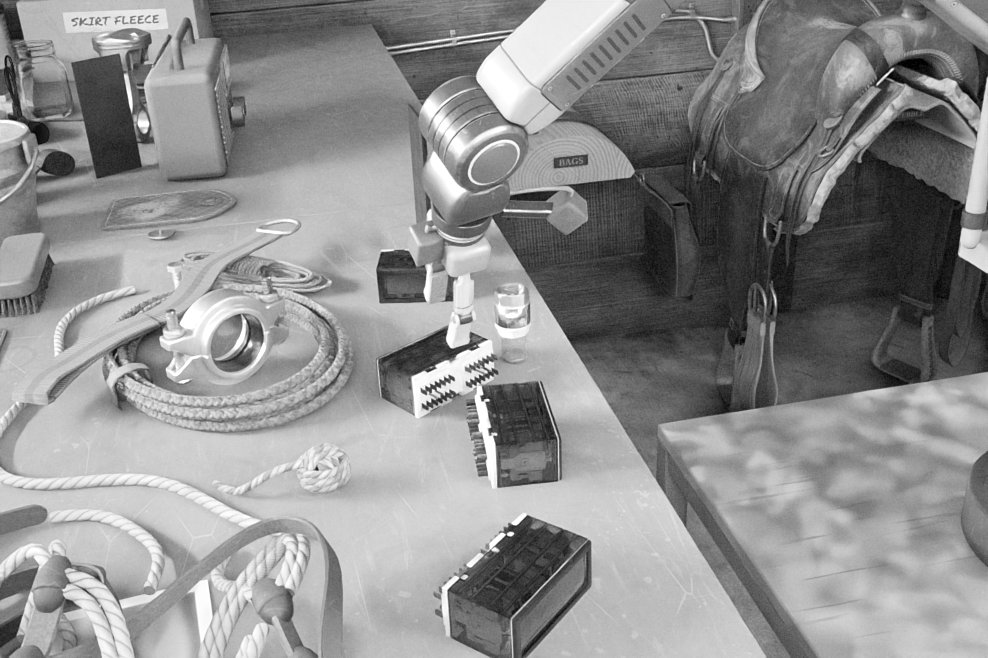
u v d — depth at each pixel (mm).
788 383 2803
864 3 2501
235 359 1005
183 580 677
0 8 2194
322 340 989
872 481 1025
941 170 2441
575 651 670
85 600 639
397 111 1831
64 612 727
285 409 931
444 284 894
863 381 2793
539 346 1037
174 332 944
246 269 1183
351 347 1014
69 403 984
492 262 1227
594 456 863
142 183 1550
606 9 669
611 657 664
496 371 969
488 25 2627
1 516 802
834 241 3104
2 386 1019
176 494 845
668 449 1112
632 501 807
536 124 714
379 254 1265
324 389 958
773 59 2445
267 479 822
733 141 2483
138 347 1079
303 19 2533
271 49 2340
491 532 782
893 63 2111
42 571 643
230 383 996
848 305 3193
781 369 2871
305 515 812
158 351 1069
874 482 1023
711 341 3033
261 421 916
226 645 655
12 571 670
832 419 1126
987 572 902
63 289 1220
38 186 1562
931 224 2540
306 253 1279
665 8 685
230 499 835
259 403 919
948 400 1148
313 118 1818
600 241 2950
